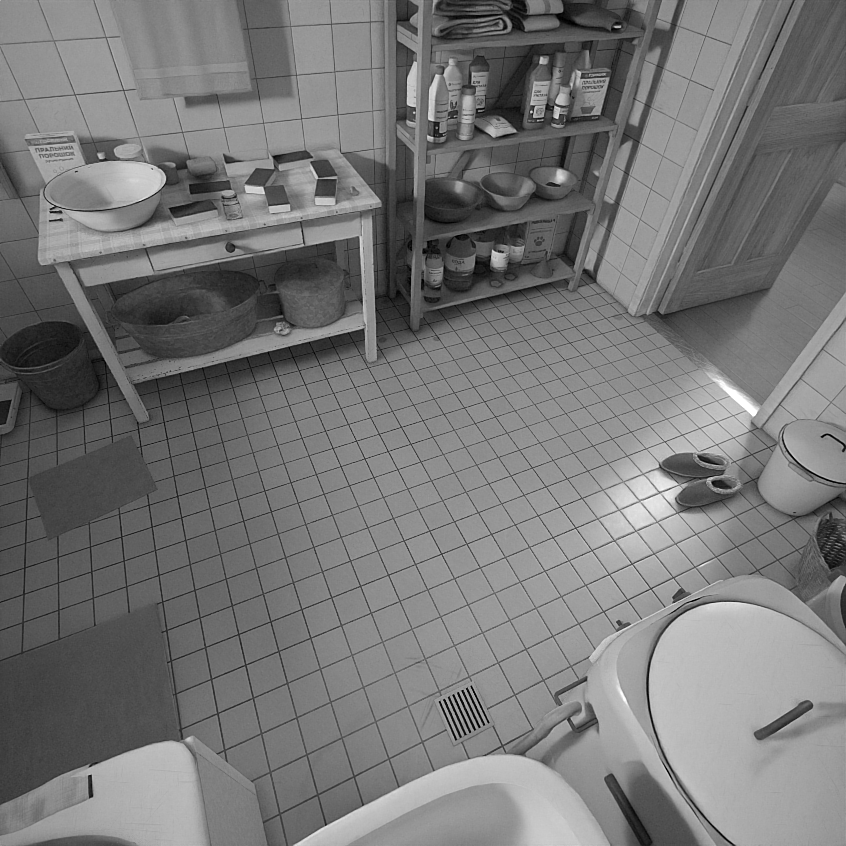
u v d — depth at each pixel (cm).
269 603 171.9
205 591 173.6
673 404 240.9
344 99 211.4
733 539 195.2
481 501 201.6
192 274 223.3
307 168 207.7
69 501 193.6
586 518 198.6
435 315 277.0
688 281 272.9
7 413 213.2
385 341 261.4
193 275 223.6
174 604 170.2
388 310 278.1
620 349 265.2
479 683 158.5
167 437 215.5
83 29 165.6
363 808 69.5
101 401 227.0
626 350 264.9
